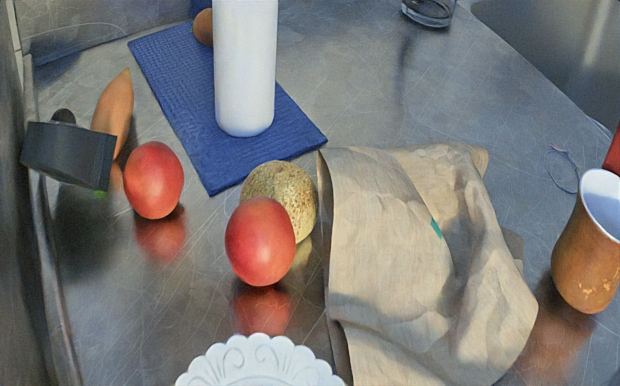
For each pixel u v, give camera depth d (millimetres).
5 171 342
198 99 540
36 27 543
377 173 388
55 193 433
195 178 464
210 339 357
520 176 511
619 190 380
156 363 338
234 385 316
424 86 604
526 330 343
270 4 431
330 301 382
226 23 431
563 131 580
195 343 353
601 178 385
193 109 527
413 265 385
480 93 611
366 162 389
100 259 391
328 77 595
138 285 380
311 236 431
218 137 501
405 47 665
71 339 332
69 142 371
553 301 403
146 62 581
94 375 324
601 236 336
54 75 561
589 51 1133
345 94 574
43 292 337
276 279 372
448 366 351
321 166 397
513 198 486
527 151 542
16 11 515
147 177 395
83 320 352
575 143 567
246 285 392
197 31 589
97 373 325
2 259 263
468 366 343
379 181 384
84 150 385
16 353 236
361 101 568
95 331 347
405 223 380
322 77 593
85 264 386
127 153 478
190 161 478
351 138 523
